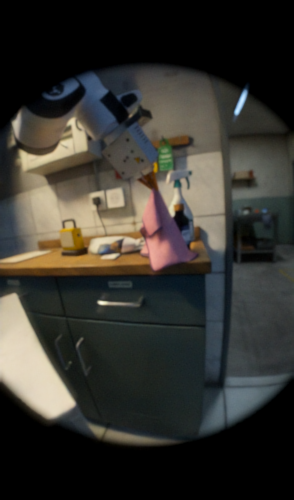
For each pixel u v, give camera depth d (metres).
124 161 0.358
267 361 0.994
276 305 1.599
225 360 0.854
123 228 0.824
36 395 0.149
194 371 0.476
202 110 0.618
